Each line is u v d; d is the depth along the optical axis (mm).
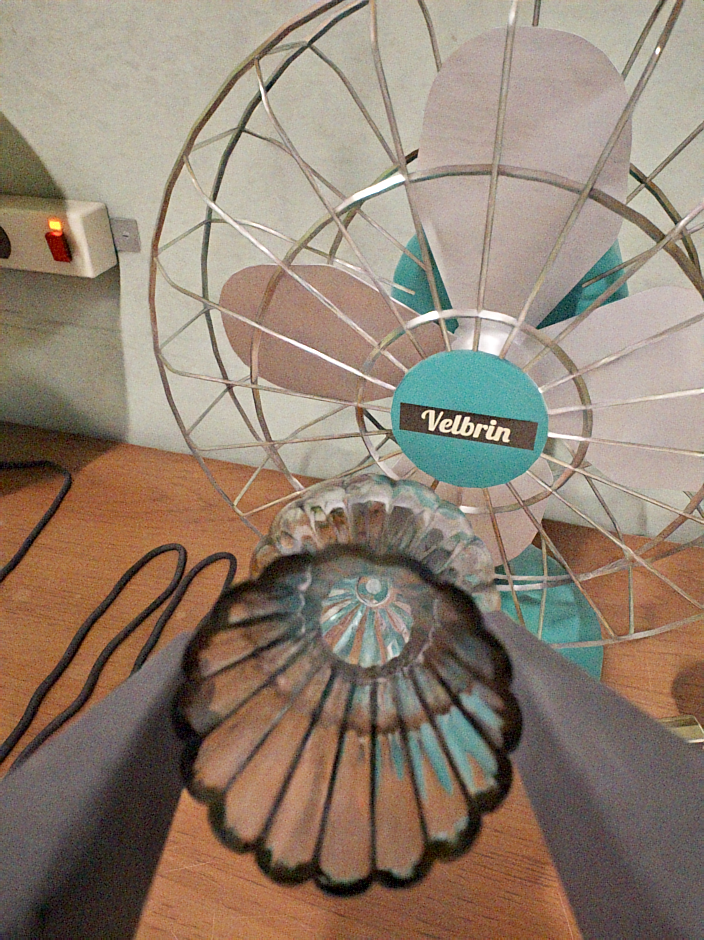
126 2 441
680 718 336
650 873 57
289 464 621
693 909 52
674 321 257
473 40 224
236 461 639
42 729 411
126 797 79
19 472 620
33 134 513
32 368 649
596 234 232
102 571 518
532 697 91
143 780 86
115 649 459
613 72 206
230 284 286
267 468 623
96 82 476
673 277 437
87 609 487
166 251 535
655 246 196
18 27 471
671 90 383
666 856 57
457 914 329
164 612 477
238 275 281
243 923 327
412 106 426
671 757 72
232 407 604
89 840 69
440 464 257
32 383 660
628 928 61
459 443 249
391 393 312
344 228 220
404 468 312
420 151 253
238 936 323
